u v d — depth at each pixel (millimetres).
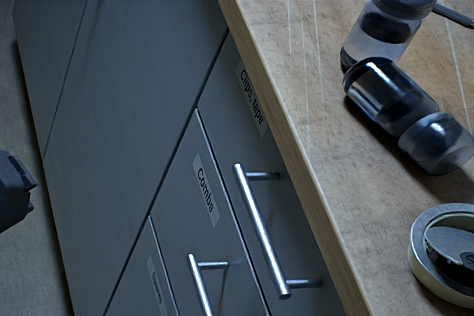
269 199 869
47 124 1666
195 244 1036
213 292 992
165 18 1114
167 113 1111
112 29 1307
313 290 796
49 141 1654
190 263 946
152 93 1158
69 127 1526
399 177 768
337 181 749
